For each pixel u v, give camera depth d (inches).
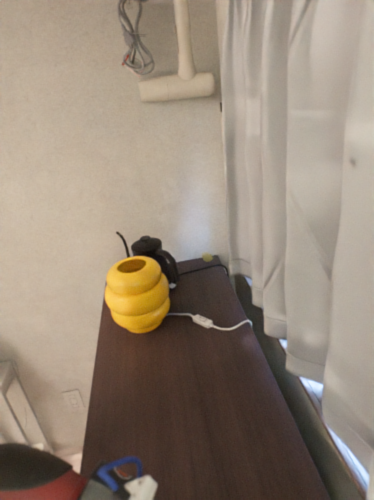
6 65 39.24
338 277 20.09
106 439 28.30
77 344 57.14
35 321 54.16
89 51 39.76
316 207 22.69
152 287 36.90
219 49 41.27
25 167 44.20
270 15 22.94
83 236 49.24
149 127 44.18
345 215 18.44
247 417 28.55
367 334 19.64
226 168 39.16
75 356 58.14
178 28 38.16
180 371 33.71
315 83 19.96
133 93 42.25
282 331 33.77
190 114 44.19
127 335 39.27
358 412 22.12
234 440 26.96
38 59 39.41
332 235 22.86
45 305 53.18
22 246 48.64
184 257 52.92
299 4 18.94
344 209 18.41
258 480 24.21
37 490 15.35
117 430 28.91
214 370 33.32
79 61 40.04
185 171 47.25
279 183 27.73
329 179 21.59
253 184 33.21
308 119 20.97
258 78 28.81
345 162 17.46
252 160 32.10
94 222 48.58
